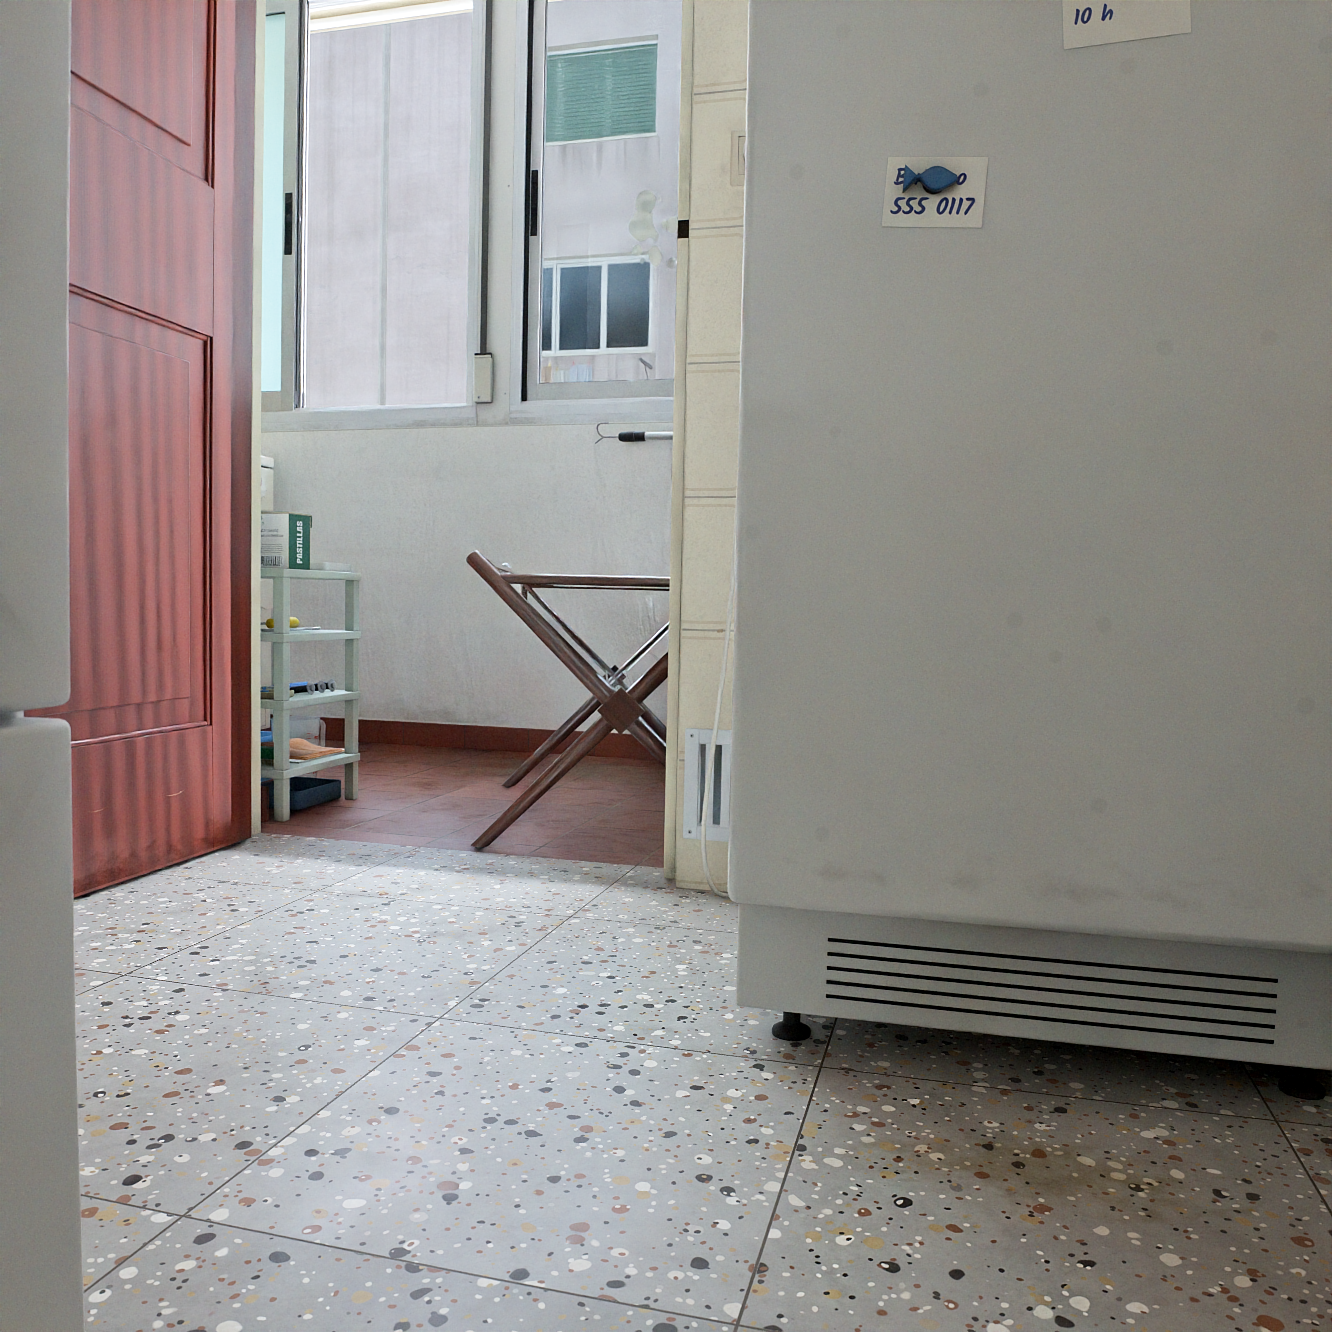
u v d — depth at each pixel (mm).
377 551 3300
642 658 2417
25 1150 498
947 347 955
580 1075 1027
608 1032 1131
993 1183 845
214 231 1795
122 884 1653
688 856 1705
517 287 3155
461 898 1626
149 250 1647
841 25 964
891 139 958
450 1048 1081
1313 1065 967
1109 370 922
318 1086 988
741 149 1619
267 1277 706
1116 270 917
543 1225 776
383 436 3276
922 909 985
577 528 3135
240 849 1902
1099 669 937
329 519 3336
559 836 2070
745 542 1010
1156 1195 829
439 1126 919
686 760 1692
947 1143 908
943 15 941
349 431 3304
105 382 1576
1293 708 899
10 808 484
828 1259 742
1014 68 929
